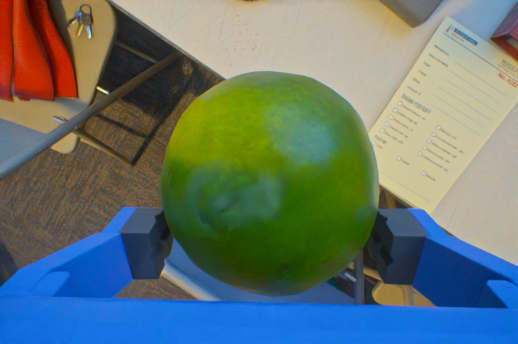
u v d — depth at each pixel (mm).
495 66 374
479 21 371
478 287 69
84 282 78
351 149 69
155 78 1104
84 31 673
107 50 682
